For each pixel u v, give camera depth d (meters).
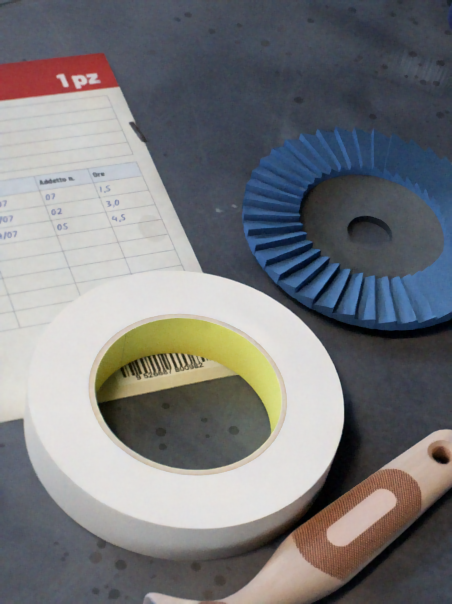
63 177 0.724
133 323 0.645
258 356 0.652
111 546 0.603
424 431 0.672
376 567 0.622
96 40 0.792
